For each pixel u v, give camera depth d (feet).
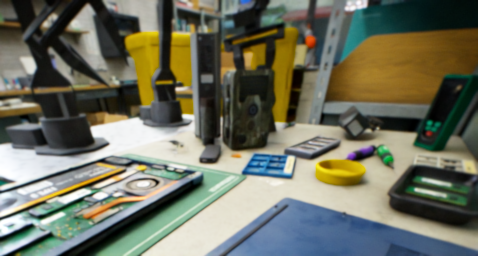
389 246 0.808
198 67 1.736
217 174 1.407
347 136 2.142
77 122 2.178
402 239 0.839
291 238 0.857
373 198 1.129
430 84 2.195
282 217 0.979
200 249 0.835
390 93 2.369
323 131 2.328
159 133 2.849
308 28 15.329
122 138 2.673
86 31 11.448
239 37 1.985
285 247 0.815
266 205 1.093
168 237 0.899
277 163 1.496
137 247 0.838
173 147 1.869
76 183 1.194
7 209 0.978
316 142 1.818
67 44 1.234
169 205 1.095
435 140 1.685
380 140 2.004
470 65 2.018
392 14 2.484
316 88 2.530
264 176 1.380
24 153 2.246
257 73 1.583
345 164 1.388
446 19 2.310
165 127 3.126
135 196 1.095
